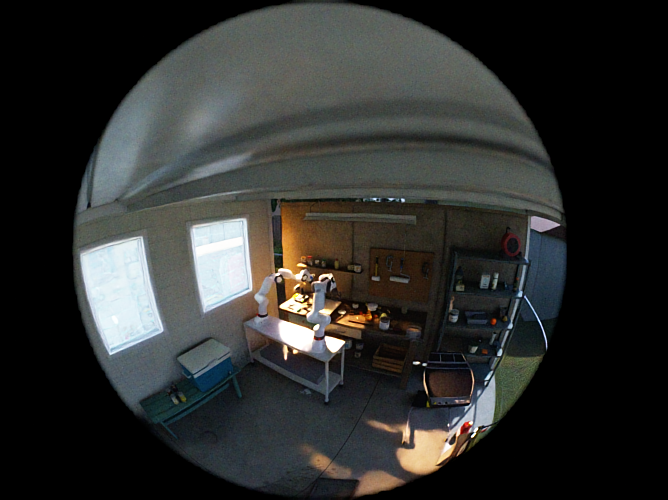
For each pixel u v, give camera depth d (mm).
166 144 294
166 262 1851
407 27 65
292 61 131
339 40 100
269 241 3234
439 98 172
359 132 342
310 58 127
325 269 3017
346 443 1631
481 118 194
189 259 2099
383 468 1190
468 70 93
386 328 2311
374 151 366
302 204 3182
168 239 1852
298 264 3268
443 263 2421
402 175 353
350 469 1254
